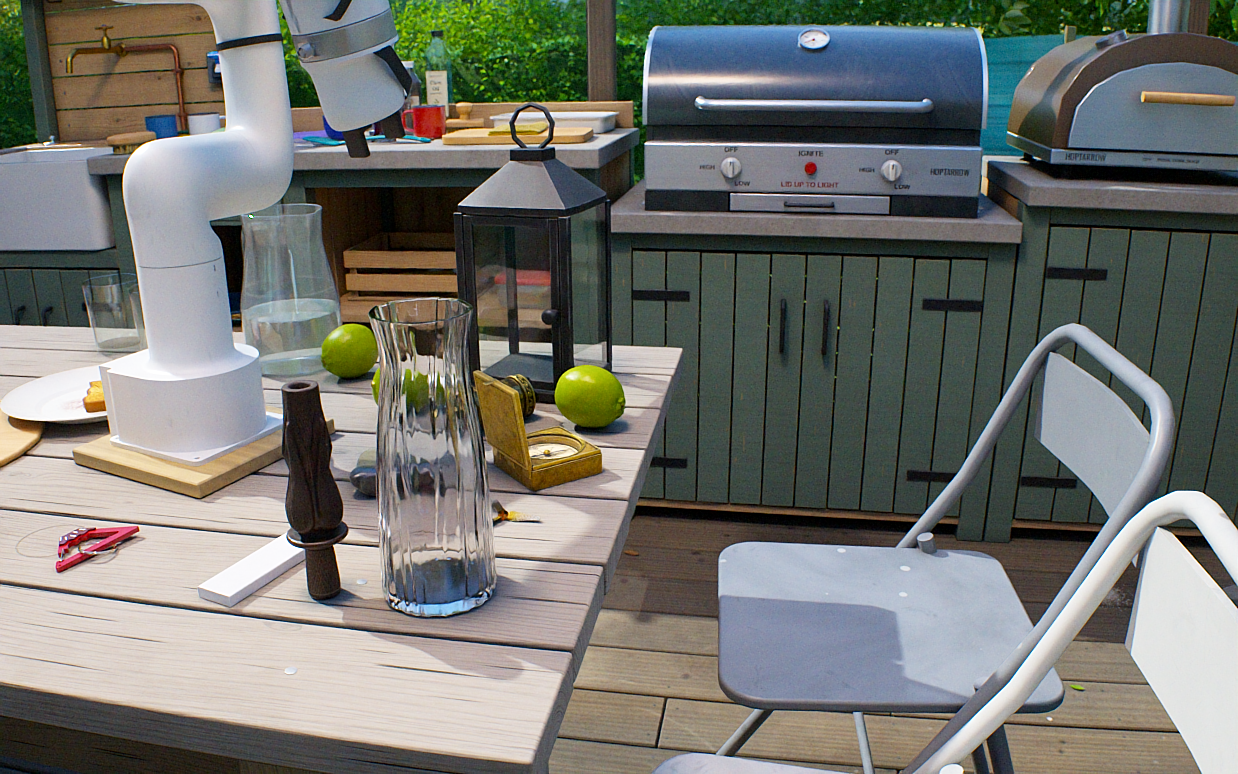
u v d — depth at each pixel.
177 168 0.858
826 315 2.182
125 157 2.388
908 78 2.072
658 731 1.705
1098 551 0.929
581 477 0.890
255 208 0.951
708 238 2.224
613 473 0.901
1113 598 2.058
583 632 0.669
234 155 0.904
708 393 2.334
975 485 2.285
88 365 1.250
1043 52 8.939
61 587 0.712
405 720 0.567
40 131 3.013
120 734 0.588
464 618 0.673
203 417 0.903
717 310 2.267
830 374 2.263
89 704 0.586
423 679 0.606
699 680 1.841
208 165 0.880
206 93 2.923
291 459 0.659
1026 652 0.971
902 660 1.101
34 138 12.005
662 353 1.251
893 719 1.711
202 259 0.888
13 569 0.736
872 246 2.160
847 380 2.260
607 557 0.753
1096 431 1.112
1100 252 2.063
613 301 2.312
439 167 2.248
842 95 2.097
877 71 2.086
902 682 1.062
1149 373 2.132
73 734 1.133
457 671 0.614
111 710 0.583
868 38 2.142
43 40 2.944
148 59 2.923
